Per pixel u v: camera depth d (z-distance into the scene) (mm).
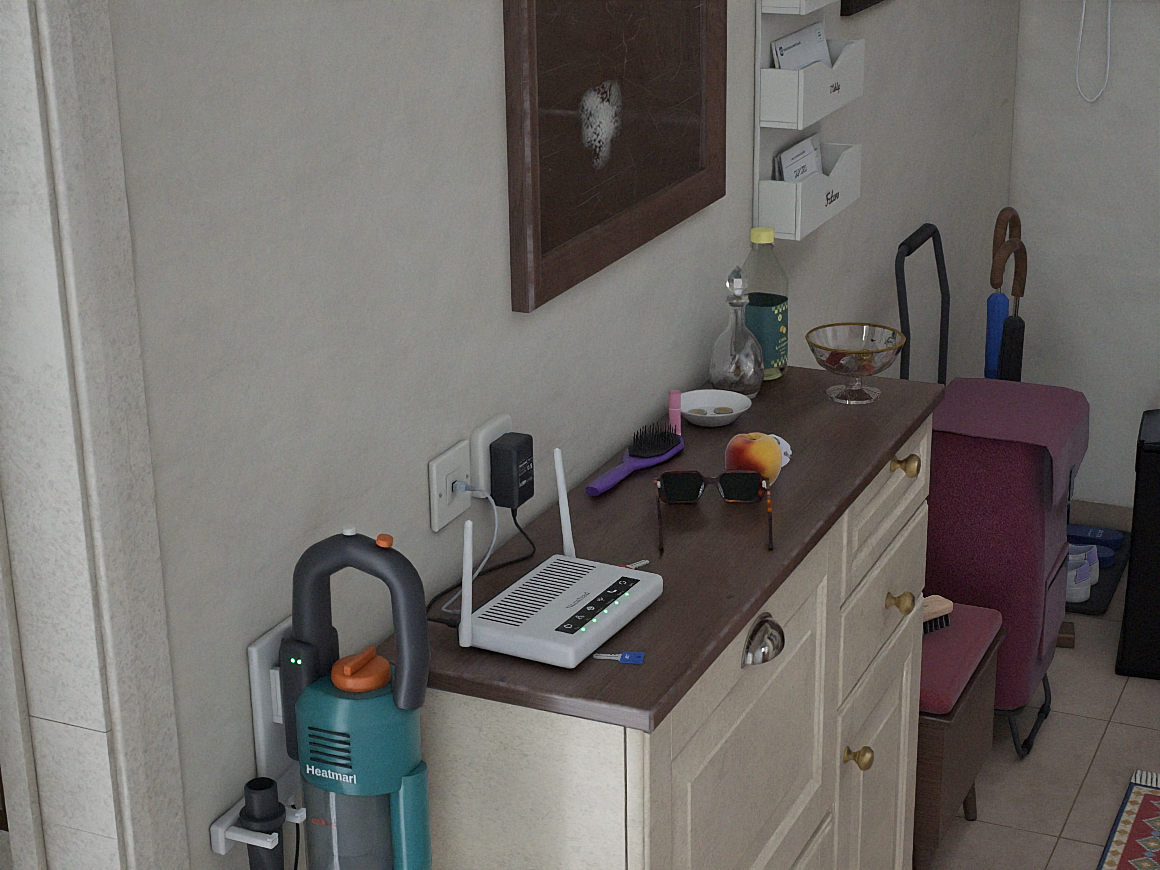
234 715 1849
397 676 1826
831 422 2683
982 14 4129
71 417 1577
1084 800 3576
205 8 1669
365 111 1926
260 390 1820
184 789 1789
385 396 2033
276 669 1870
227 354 1764
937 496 3586
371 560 1797
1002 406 3642
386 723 1829
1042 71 4459
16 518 1636
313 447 1917
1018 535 3539
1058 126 4483
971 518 3567
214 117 1701
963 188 4169
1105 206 4495
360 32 1900
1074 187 4511
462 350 2177
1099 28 4379
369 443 2016
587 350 2487
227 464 1786
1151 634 3995
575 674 1989
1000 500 3537
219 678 1818
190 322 1707
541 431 2392
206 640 1791
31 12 1474
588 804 1987
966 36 4030
